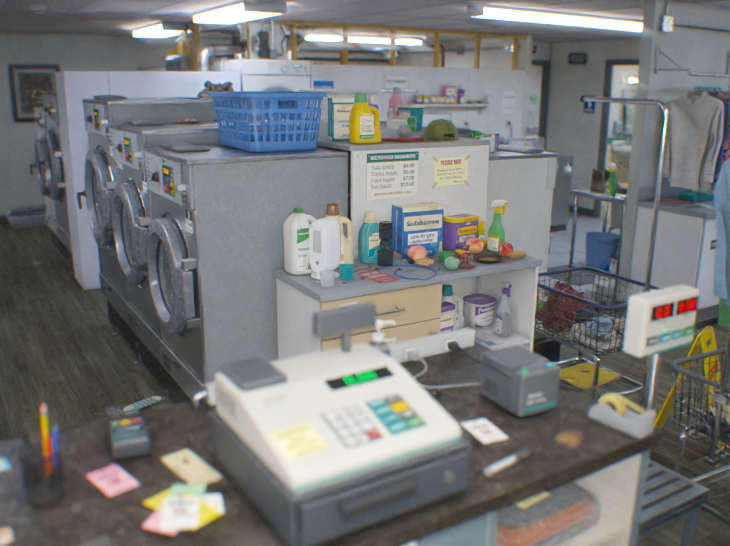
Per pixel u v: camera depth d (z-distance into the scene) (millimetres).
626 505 1793
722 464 3336
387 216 3519
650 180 5347
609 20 6329
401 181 3508
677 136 5073
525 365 1784
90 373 4334
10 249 7537
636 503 1777
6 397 3979
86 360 4536
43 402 3927
